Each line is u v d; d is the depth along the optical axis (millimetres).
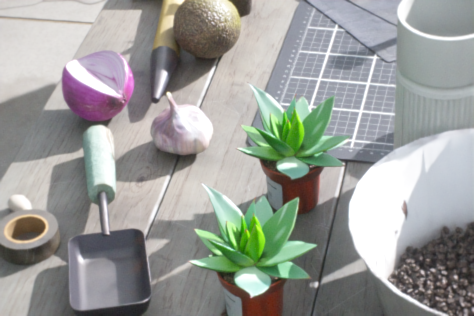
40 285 1025
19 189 1132
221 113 1216
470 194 1030
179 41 1263
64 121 1217
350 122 1190
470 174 1024
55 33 2814
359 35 1317
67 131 1203
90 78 1191
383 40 1306
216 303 998
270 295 953
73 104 1181
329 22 1344
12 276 1036
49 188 1131
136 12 1385
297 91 1238
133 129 1201
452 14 1042
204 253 1048
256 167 1143
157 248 1056
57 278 1031
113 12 1387
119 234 1046
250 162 1149
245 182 1125
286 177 1051
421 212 1021
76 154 1172
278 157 1054
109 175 1085
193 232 1071
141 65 1294
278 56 1297
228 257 918
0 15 2893
